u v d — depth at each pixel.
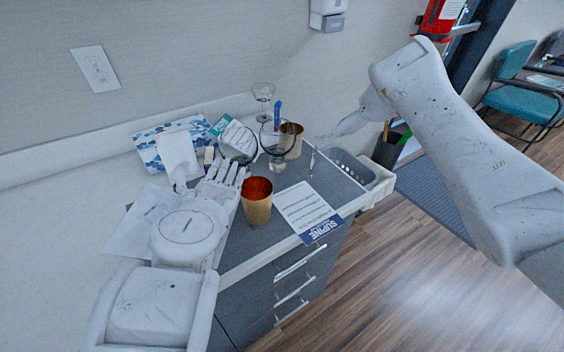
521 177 0.266
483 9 1.724
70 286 0.476
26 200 0.637
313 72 1.037
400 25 1.152
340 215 0.613
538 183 0.257
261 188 0.569
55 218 0.595
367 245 1.543
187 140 0.701
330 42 0.988
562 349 1.145
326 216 0.599
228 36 0.757
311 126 1.254
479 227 0.285
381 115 0.508
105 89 0.661
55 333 0.418
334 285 1.358
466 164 0.300
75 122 0.676
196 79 0.785
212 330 0.679
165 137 0.690
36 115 0.620
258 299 0.733
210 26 0.712
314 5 0.811
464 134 0.312
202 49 0.739
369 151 1.809
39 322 0.430
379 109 0.502
